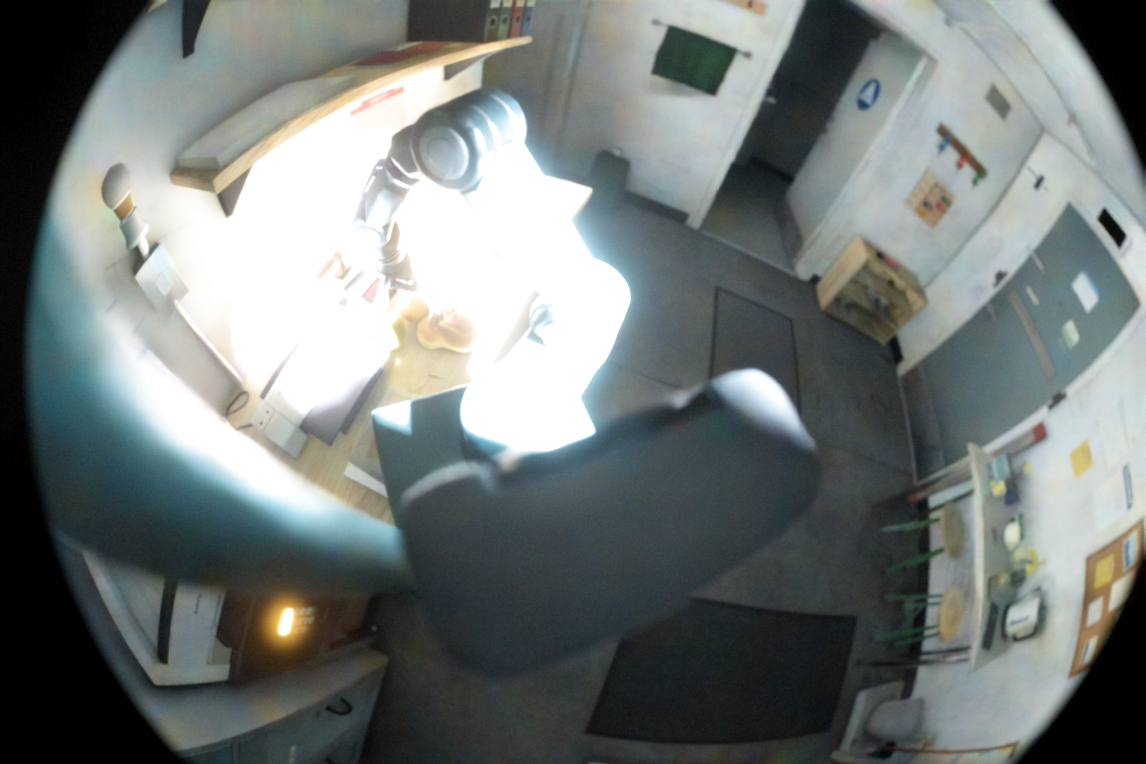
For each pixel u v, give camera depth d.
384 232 0.411
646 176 2.303
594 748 0.792
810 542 1.406
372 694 0.667
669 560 0.129
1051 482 0.651
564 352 0.427
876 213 1.881
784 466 0.162
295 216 0.590
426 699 0.785
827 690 0.972
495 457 0.354
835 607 1.230
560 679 0.946
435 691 0.814
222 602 0.226
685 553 0.131
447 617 0.100
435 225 0.876
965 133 1.101
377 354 0.647
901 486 1.686
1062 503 0.526
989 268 1.397
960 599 0.858
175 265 0.302
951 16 0.548
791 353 2.034
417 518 0.117
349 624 0.717
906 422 1.997
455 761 0.650
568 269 0.367
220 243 0.402
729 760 0.776
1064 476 0.568
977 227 1.504
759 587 1.258
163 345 0.311
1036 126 0.619
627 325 1.862
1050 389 0.802
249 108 0.294
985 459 0.972
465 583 0.109
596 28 1.530
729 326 2.025
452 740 0.707
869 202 1.848
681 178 2.239
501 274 0.880
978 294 1.502
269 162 0.442
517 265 0.359
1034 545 0.617
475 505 0.125
